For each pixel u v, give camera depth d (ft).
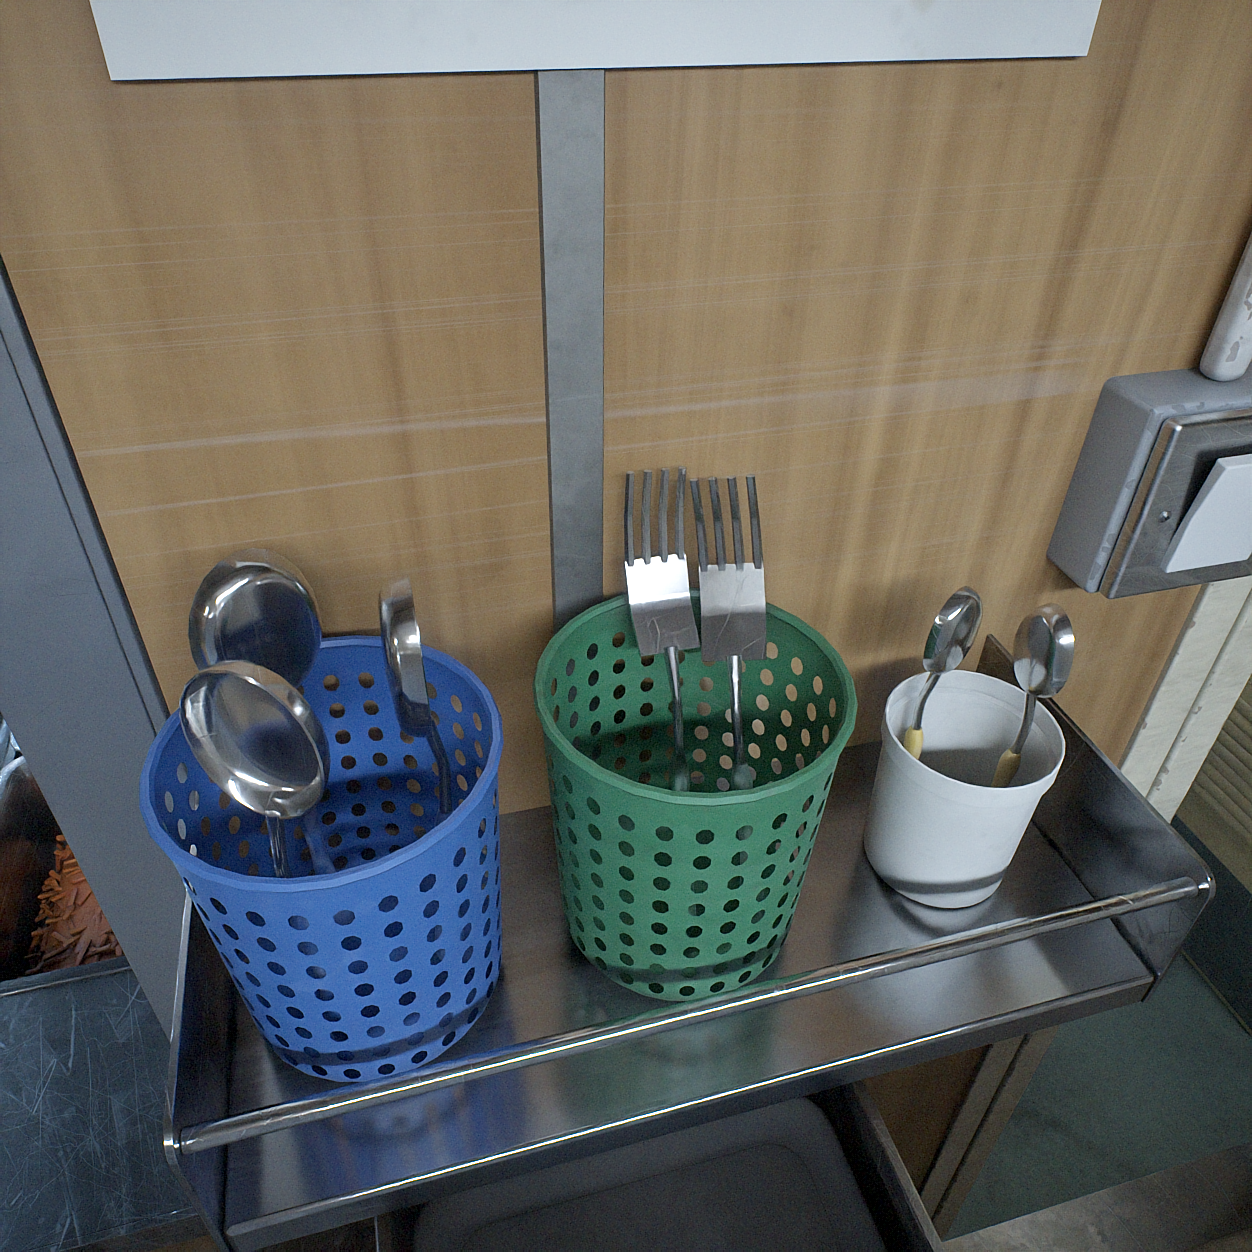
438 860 0.958
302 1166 1.102
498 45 0.884
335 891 0.902
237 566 0.957
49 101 0.832
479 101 0.920
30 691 1.183
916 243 1.130
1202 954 5.646
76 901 2.753
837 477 1.303
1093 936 1.360
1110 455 1.338
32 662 1.160
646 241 1.043
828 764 1.017
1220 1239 4.601
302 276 0.971
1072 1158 4.886
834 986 1.109
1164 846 1.265
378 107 0.900
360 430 1.083
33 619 1.127
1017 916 1.385
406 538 1.182
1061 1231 4.609
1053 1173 4.828
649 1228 2.169
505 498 1.185
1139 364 1.327
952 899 1.374
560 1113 1.153
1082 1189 4.770
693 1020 1.071
